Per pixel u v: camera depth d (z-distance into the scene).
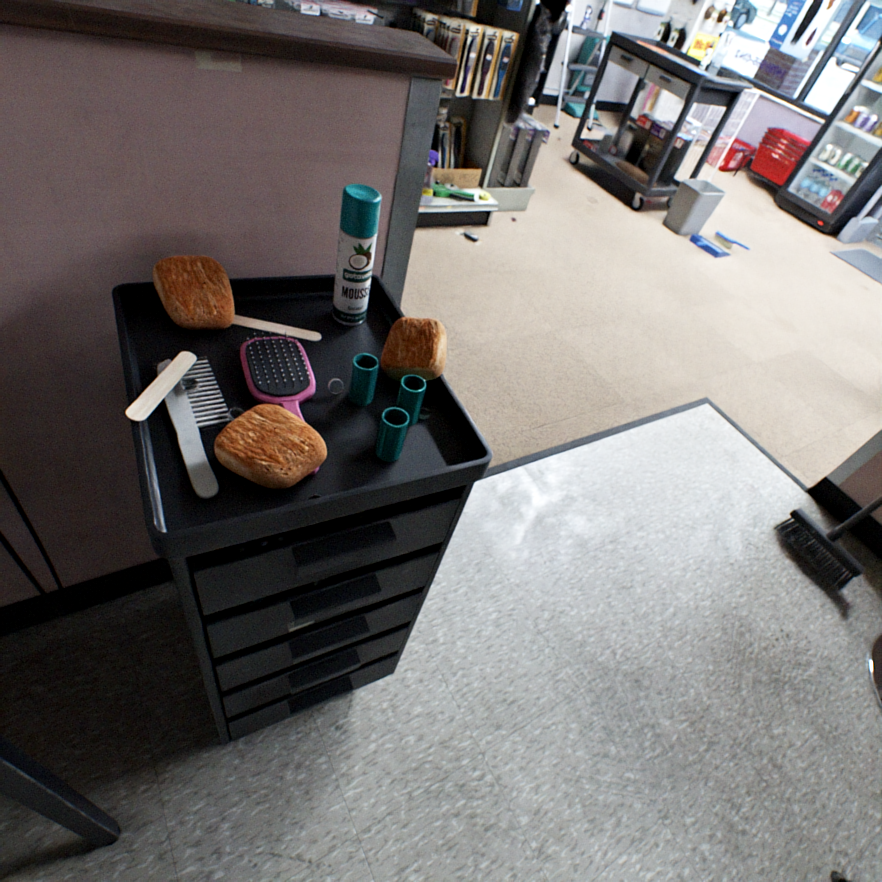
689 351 2.668
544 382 2.210
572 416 2.100
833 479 2.028
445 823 1.095
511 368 2.223
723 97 3.521
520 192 3.273
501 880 1.052
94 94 0.594
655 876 1.116
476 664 1.336
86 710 1.087
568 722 1.291
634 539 1.740
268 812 1.041
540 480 1.823
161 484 0.557
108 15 0.545
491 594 1.480
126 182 0.669
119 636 1.194
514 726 1.256
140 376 0.651
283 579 0.646
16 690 1.082
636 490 1.898
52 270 0.698
